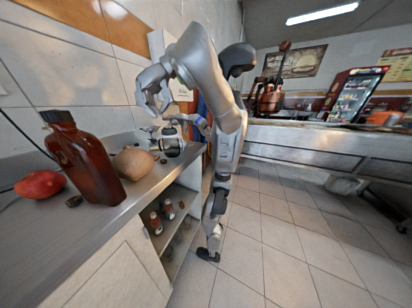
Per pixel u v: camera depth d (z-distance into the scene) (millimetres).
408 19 2484
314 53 3407
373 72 2726
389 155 838
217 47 1449
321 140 973
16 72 294
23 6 286
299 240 955
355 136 872
